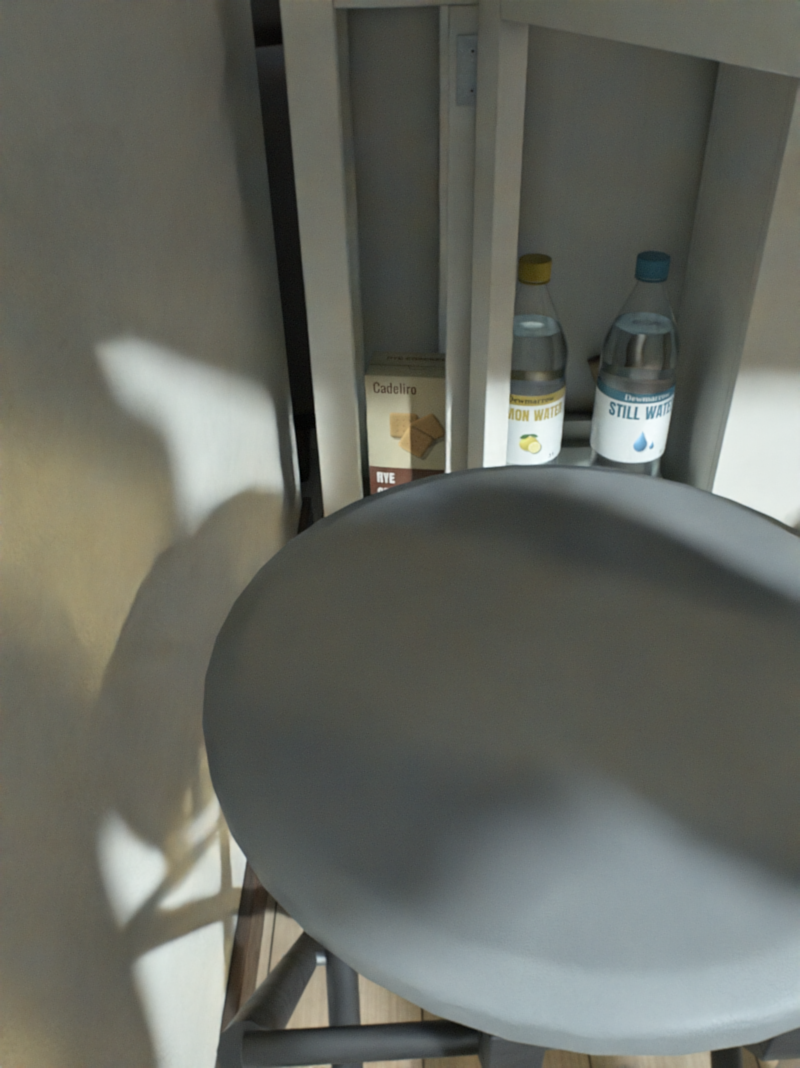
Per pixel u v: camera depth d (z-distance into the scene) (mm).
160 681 495
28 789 322
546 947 260
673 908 269
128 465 446
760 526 430
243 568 749
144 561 470
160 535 502
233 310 726
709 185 886
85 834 376
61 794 352
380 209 971
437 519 444
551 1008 249
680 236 986
